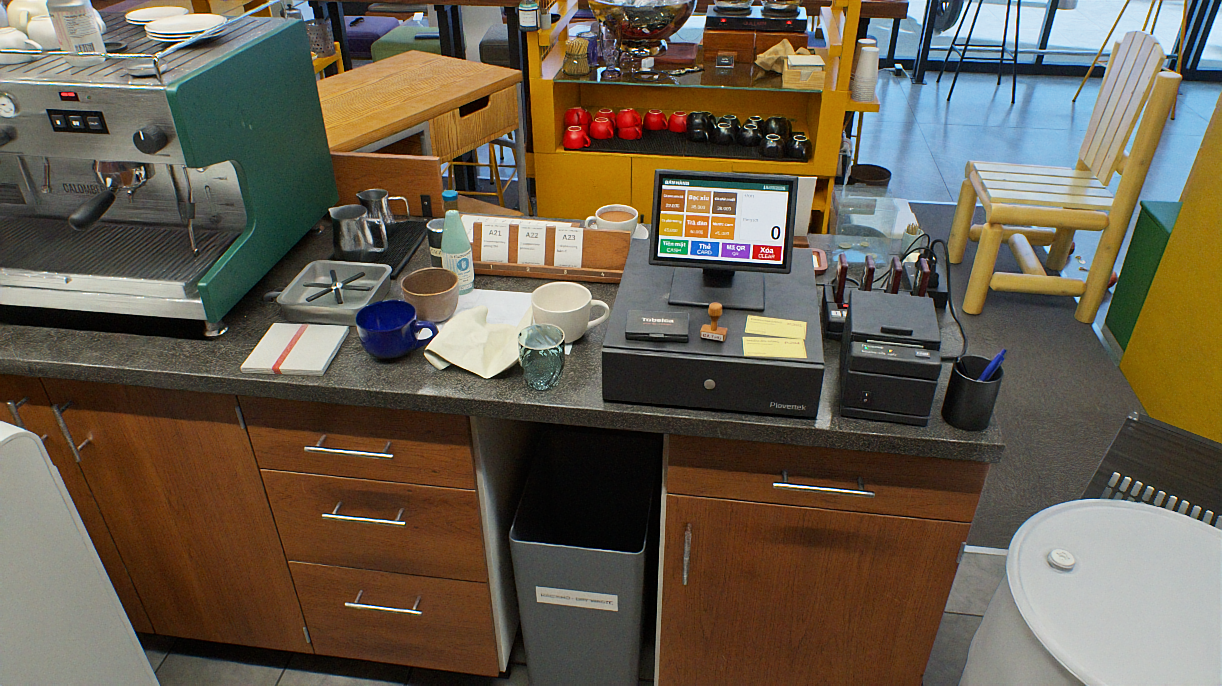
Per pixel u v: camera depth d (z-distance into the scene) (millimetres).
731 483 1527
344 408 1562
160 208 1717
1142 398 2954
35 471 1516
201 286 1526
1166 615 1321
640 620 1845
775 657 1768
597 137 3291
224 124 1540
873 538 1551
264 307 1728
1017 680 1365
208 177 1662
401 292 1778
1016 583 1371
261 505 1738
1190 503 1846
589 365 1556
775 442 1431
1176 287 2788
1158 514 1507
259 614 1941
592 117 3539
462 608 1826
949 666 2086
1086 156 3362
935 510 1494
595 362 1564
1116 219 3152
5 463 1462
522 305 1731
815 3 3513
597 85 3608
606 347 1435
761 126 3290
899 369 1354
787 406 1409
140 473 1738
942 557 1552
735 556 1625
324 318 1664
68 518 1598
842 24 3095
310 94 1843
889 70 6313
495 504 1750
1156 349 2885
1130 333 3170
